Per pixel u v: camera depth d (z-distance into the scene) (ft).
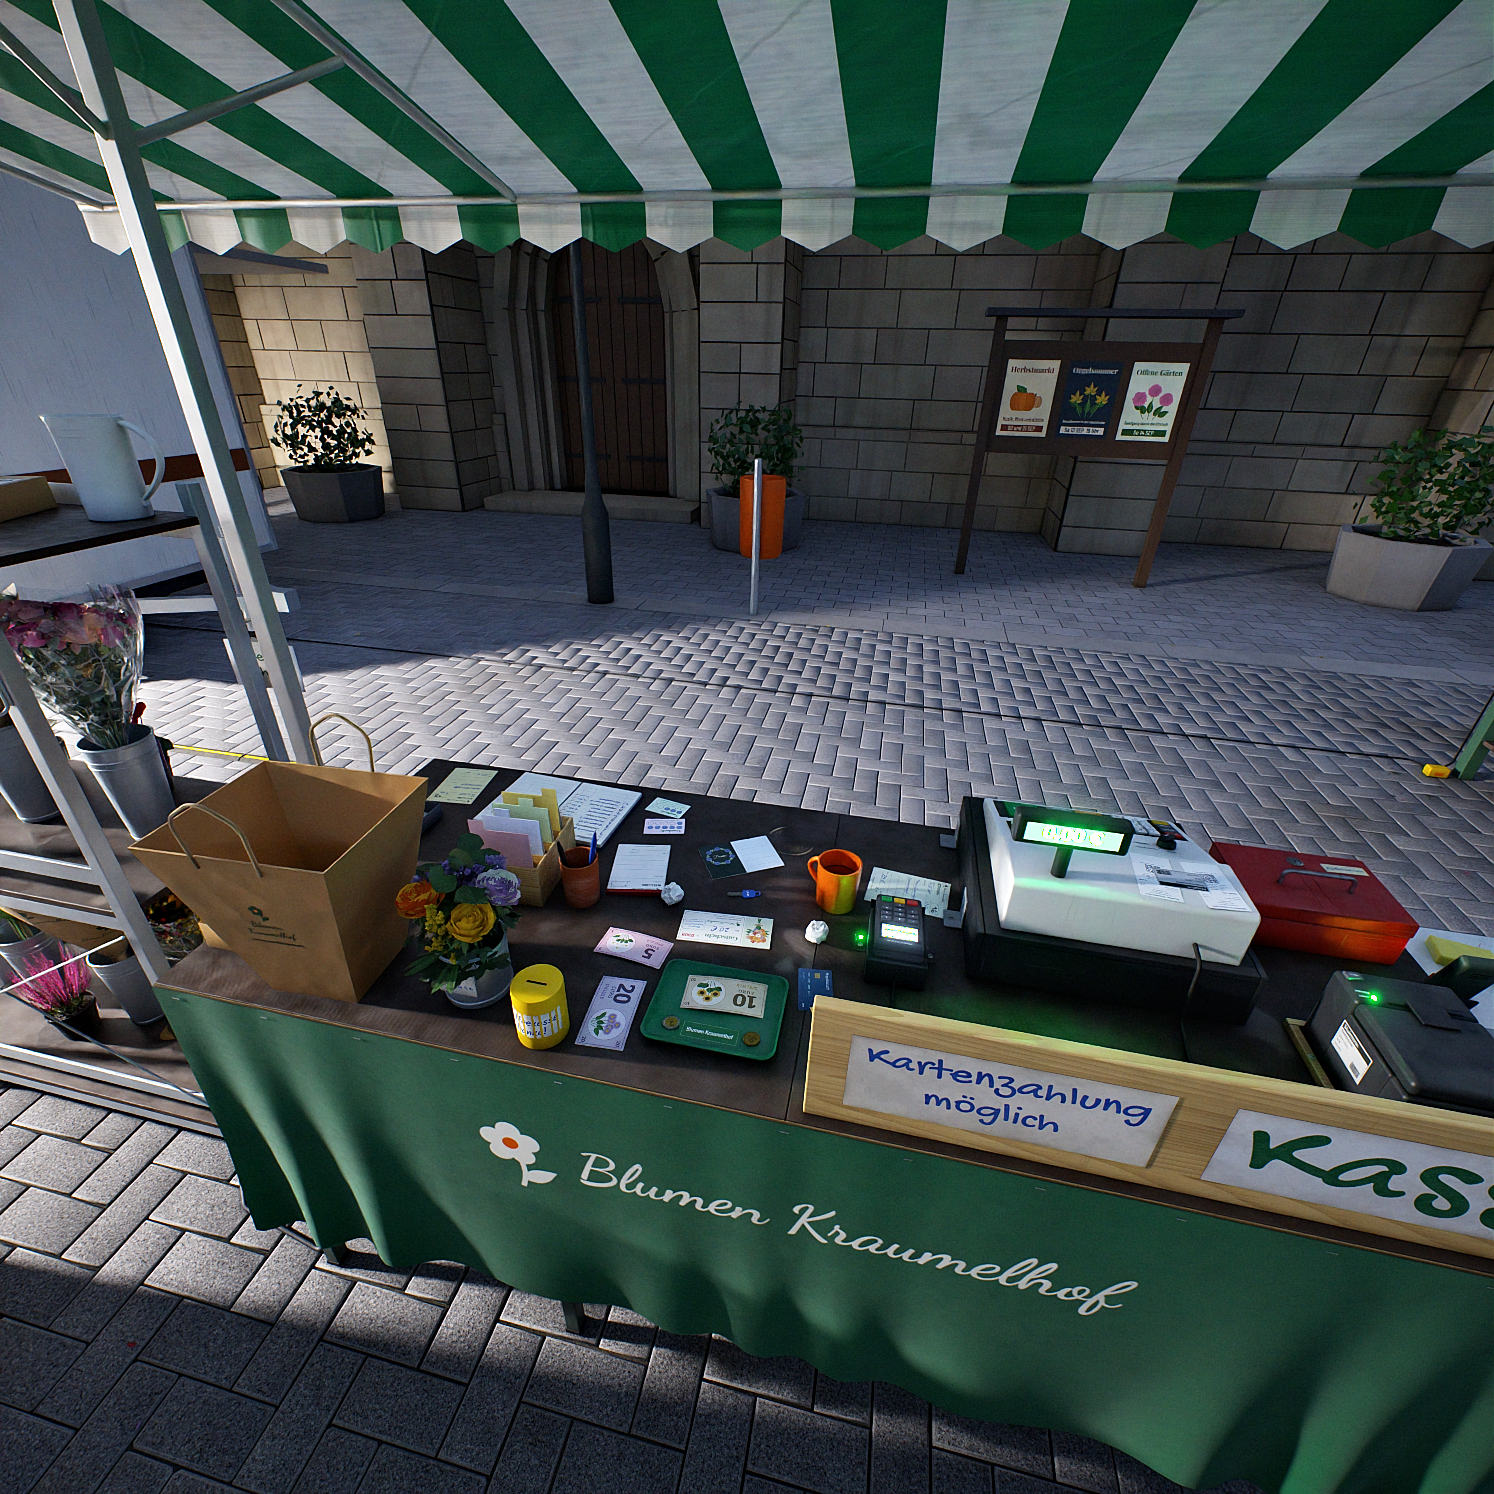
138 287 13.773
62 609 4.375
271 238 6.635
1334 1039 3.240
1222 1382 3.207
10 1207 5.403
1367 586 20.542
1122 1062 2.570
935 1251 3.243
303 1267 5.091
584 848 4.242
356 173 5.842
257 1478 4.130
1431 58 3.621
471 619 17.816
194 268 14.715
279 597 14.145
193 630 16.693
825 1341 3.794
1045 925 3.572
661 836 4.861
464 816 5.023
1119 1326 3.208
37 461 12.521
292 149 5.486
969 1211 3.052
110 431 4.223
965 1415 3.782
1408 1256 2.635
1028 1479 4.198
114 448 4.261
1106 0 3.374
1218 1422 3.324
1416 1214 2.596
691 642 16.683
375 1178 4.028
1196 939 3.422
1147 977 3.526
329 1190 4.249
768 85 4.265
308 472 28.473
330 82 4.600
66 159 5.941
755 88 4.307
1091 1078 2.631
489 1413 4.409
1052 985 3.676
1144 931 3.464
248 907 3.153
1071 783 11.350
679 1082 3.201
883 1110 2.959
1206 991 3.490
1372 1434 3.121
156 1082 5.477
